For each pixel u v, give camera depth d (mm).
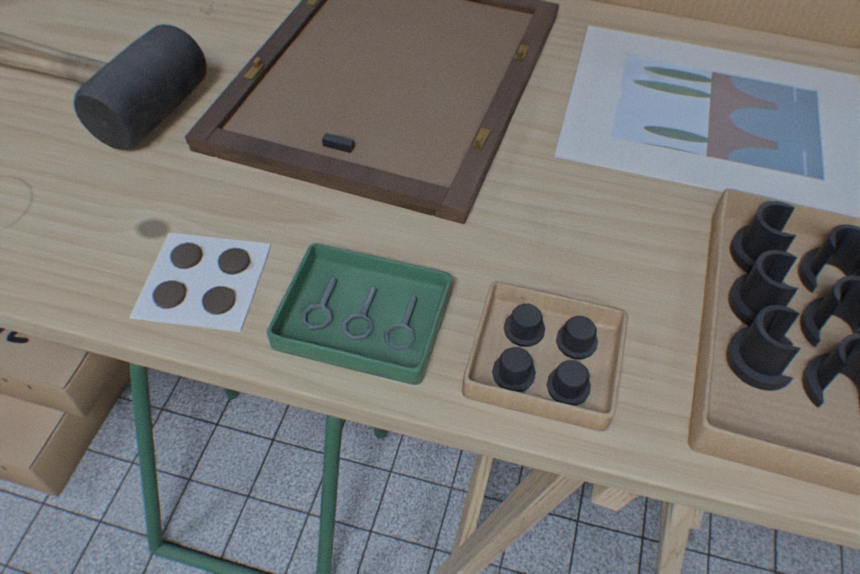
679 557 657
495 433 430
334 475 934
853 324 474
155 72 553
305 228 526
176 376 1302
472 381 428
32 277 493
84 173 555
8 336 1111
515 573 1106
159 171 558
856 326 471
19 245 510
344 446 1228
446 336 471
